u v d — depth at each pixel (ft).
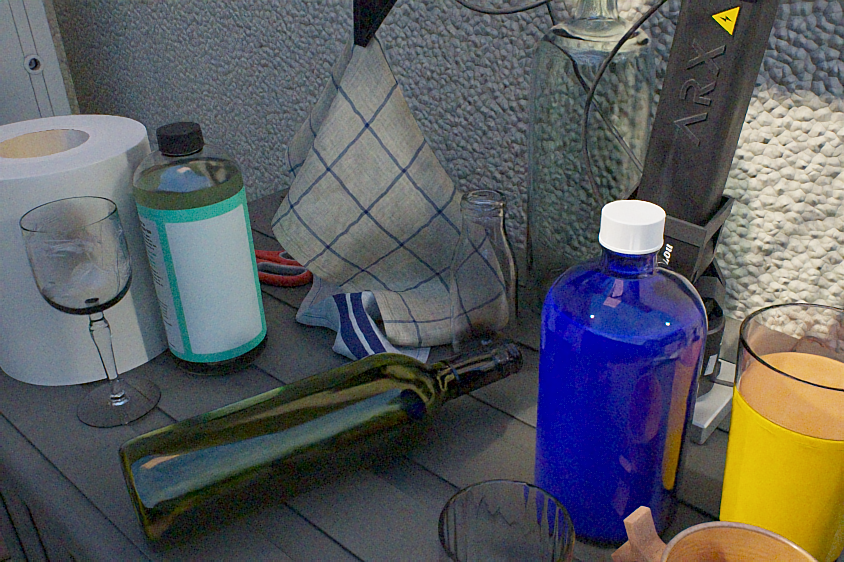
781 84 2.121
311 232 2.177
